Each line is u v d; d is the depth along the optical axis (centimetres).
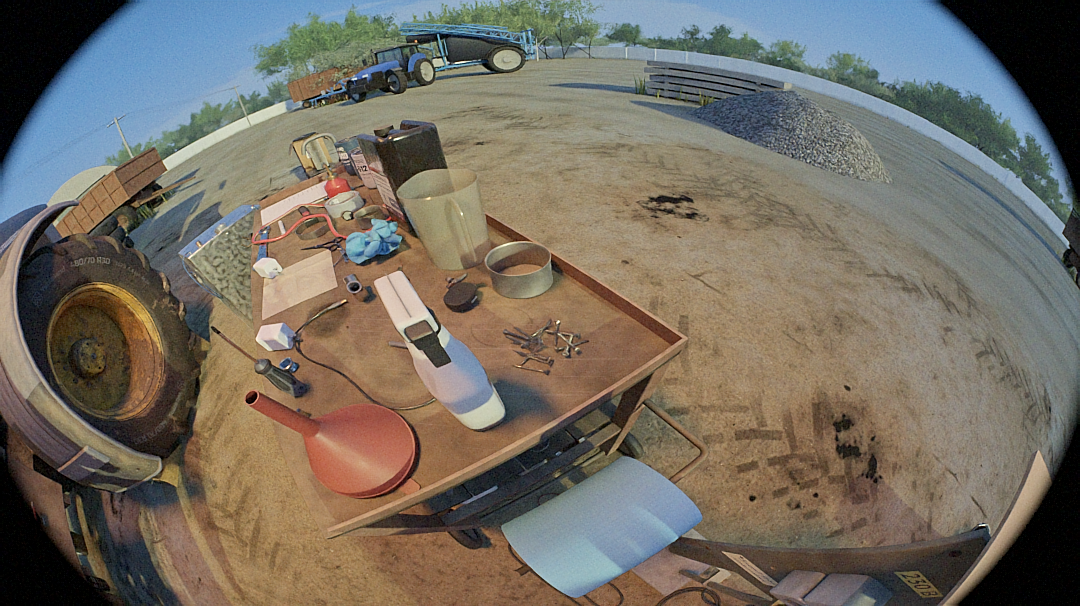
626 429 80.2
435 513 63.0
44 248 38.7
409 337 20.7
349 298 61.8
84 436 38.5
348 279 57.8
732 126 392.5
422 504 64.5
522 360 48.3
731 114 399.6
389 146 52.7
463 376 30.8
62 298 52.8
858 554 11.6
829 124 297.0
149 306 113.7
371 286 63.7
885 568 8.6
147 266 112.7
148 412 95.1
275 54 2138.5
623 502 41.0
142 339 112.8
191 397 130.9
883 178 294.1
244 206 130.0
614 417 76.3
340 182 91.3
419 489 35.5
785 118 325.0
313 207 97.7
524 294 56.7
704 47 2965.5
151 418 95.2
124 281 95.5
